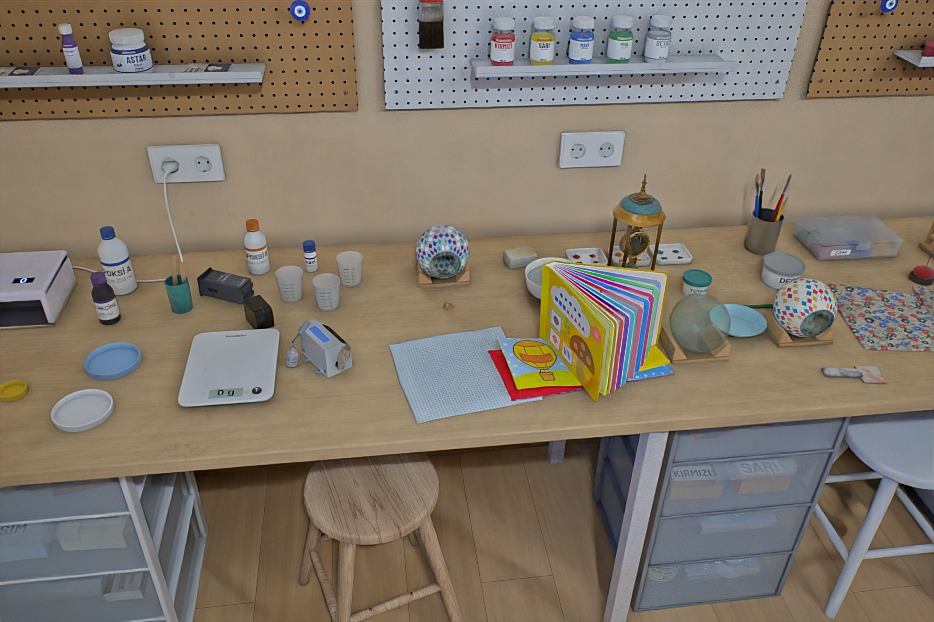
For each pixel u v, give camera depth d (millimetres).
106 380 1479
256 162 1790
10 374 1487
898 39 1812
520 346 1545
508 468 2349
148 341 1581
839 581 1920
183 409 1418
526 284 1732
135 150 1736
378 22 1652
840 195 2063
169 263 1827
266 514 2185
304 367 1524
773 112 1899
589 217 1995
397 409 1431
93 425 1372
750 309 1689
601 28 1702
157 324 1629
